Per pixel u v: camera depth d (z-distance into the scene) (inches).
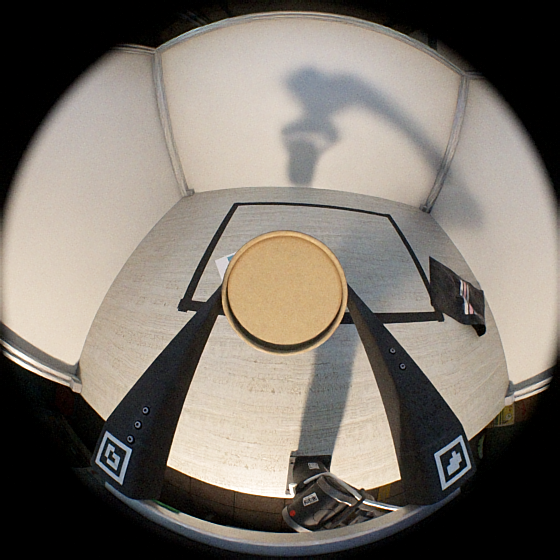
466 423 5.19
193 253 20.62
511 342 6.77
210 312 3.45
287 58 10.81
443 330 12.61
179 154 26.38
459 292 15.37
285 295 4.20
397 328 13.57
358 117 18.94
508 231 8.30
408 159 22.73
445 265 18.80
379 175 27.77
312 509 2.29
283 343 4.20
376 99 14.80
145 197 22.48
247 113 20.55
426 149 19.22
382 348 2.34
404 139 19.57
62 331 7.65
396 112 15.57
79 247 10.90
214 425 8.95
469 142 10.24
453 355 10.58
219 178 32.25
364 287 16.73
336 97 16.56
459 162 15.39
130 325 13.81
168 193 28.82
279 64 11.98
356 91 14.61
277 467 6.93
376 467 5.87
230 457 7.30
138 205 21.26
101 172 11.23
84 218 10.86
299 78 14.31
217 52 8.44
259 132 23.90
